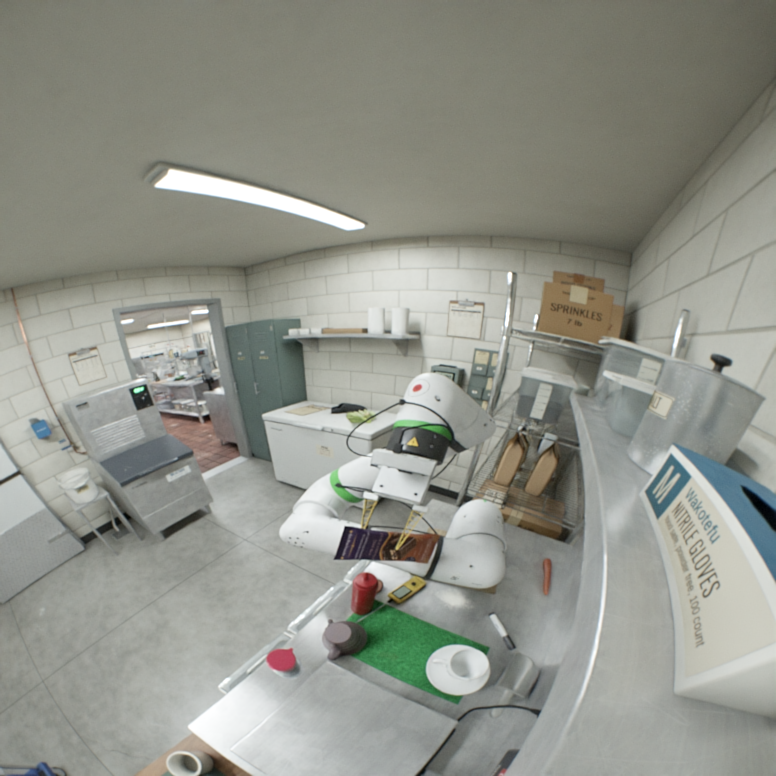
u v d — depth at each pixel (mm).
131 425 1777
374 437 1910
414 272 1333
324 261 1524
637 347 300
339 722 447
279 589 1814
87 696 1102
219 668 1354
